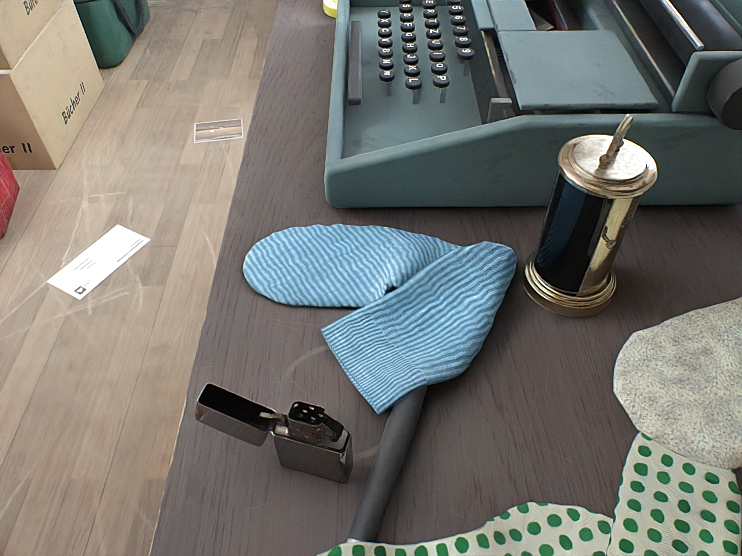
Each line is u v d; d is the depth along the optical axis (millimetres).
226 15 2355
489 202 431
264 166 482
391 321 364
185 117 1874
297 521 292
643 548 278
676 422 317
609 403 334
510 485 303
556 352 358
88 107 1887
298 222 437
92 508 1049
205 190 1632
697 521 287
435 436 322
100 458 1112
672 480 302
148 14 2297
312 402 336
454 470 309
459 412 331
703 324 359
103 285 1402
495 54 452
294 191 461
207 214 1566
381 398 320
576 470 308
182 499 300
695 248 415
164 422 1161
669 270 401
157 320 1330
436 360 336
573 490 301
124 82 2020
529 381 344
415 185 420
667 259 408
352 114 492
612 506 296
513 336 366
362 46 570
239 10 2384
